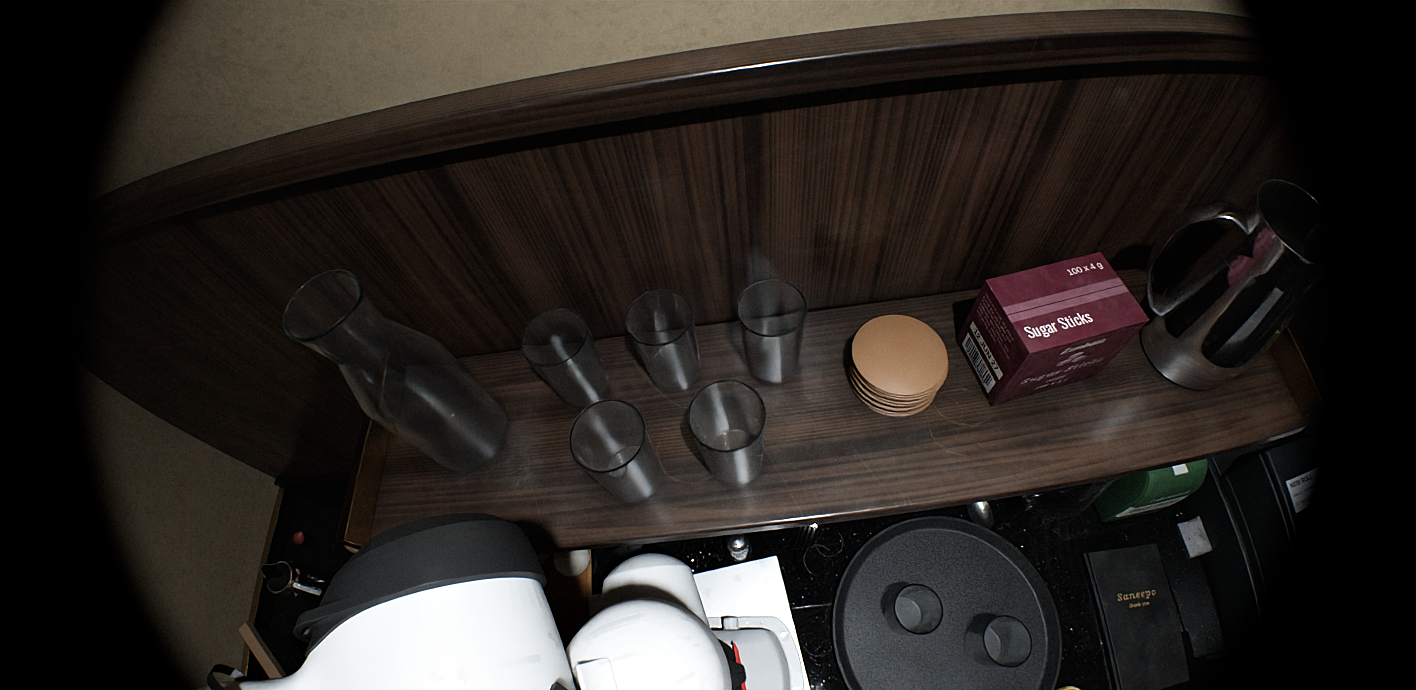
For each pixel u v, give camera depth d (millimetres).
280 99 407
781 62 372
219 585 851
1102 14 370
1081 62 379
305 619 224
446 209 475
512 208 481
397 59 395
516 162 440
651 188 475
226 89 391
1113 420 531
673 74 376
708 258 558
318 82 401
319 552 979
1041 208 533
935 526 881
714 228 523
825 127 436
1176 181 509
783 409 585
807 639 820
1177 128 451
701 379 616
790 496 534
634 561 549
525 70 416
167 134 412
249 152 403
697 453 569
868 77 384
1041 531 858
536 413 617
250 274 516
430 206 470
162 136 413
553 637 256
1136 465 503
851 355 568
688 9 388
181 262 489
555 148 432
